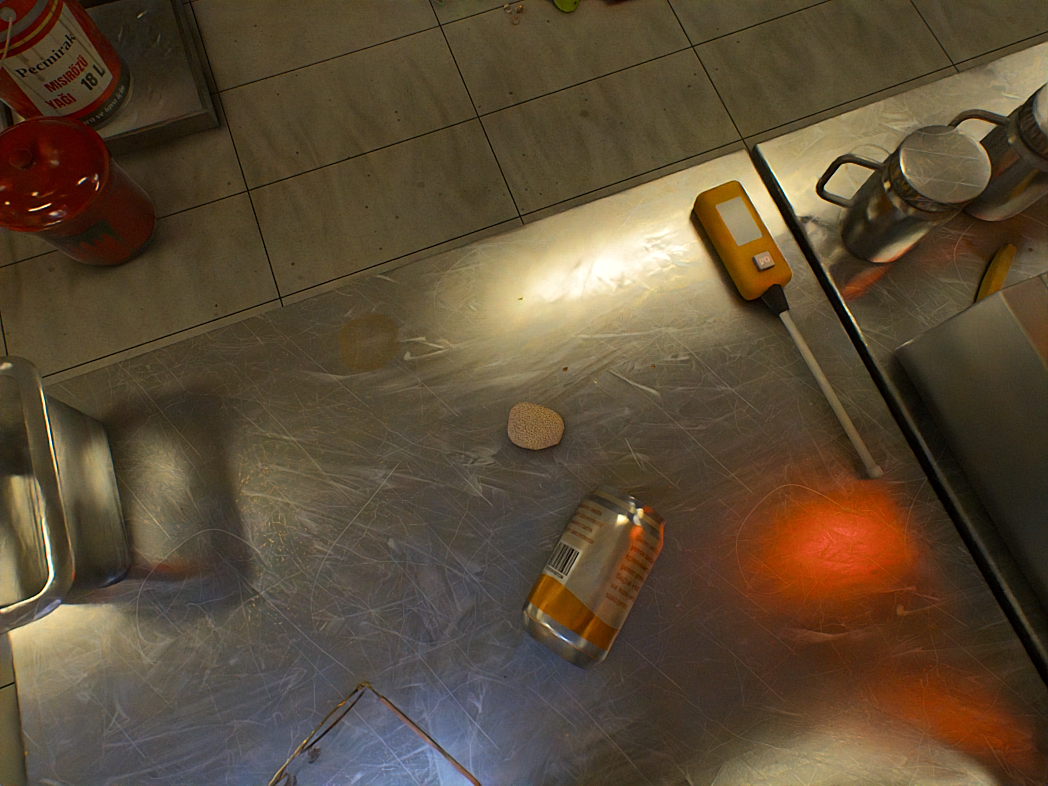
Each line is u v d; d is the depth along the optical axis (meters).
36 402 0.424
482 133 1.624
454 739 0.459
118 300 1.497
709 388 0.531
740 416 0.524
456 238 1.544
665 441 0.518
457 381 0.532
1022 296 0.408
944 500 0.517
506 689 0.468
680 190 0.582
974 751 0.458
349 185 1.582
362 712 0.464
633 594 0.437
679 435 0.520
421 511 0.503
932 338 0.478
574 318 0.548
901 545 0.496
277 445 0.517
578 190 1.579
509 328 0.545
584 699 0.466
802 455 0.515
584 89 1.661
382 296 0.553
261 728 0.461
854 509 0.504
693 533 0.498
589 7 1.733
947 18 1.721
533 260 0.563
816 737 0.460
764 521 0.501
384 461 0.514
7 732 1.251
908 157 0.476
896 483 0.509
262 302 1.496
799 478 0.510
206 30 1.709
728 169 0.588
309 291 1.504
